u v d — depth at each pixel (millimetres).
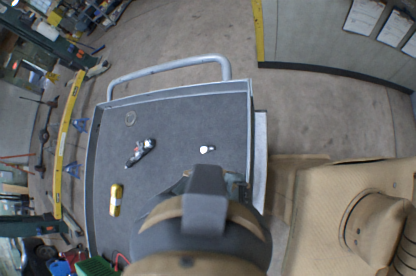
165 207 59
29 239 1551
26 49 3094
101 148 430
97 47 2553
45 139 2054
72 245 1687
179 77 1444
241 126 296
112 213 339
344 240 140
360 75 786
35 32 929
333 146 872
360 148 775
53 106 2178
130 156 376
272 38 820
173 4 1890
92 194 407
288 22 649
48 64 4679
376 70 629
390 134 651
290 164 560
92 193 408
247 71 1218
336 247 144
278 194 522
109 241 354
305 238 182
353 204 150
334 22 499
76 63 1922
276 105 1083
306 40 733
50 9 2344
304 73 1043
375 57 532
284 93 1077
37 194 2895
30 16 638
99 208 390
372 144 730
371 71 674
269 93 1119
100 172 412
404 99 579
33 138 4080
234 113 306
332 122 903
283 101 1069
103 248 359
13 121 3271
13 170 3244
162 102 374
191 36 1534
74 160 1914
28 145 4201
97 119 443
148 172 347
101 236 369
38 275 847
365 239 89
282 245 850
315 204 187
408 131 537
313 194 195
